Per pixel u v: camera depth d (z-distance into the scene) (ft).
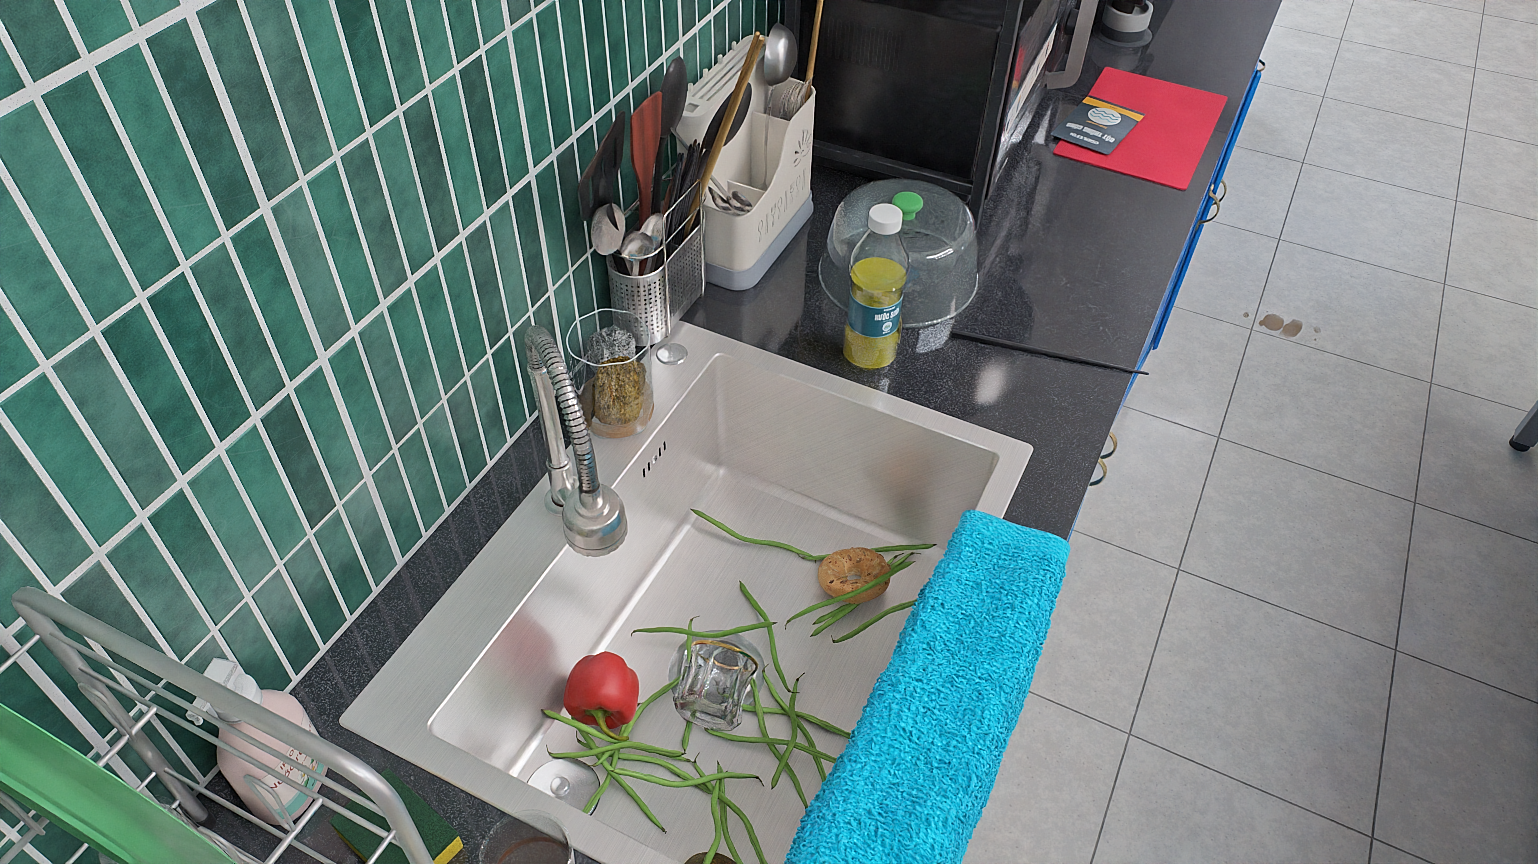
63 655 2.444
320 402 3.087
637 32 3.936
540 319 4.004
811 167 5.360
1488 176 10.344
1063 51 5.806
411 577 3.699
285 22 2.541
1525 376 8.535
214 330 2.664
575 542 3.328
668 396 4.278
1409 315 8.999
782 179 4.662
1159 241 5.004
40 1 2.037
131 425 2.537
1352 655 6.832
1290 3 12.621
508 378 3.944
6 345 2.203
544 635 3.857
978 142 4.814
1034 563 3.741
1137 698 6.603
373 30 2.793
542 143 3.635
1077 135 5.533
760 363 4.411
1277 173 10.338
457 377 3.652
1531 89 11.400
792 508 4.797
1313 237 9.684
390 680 3.426
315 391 3.053
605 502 3.289
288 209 2.739
